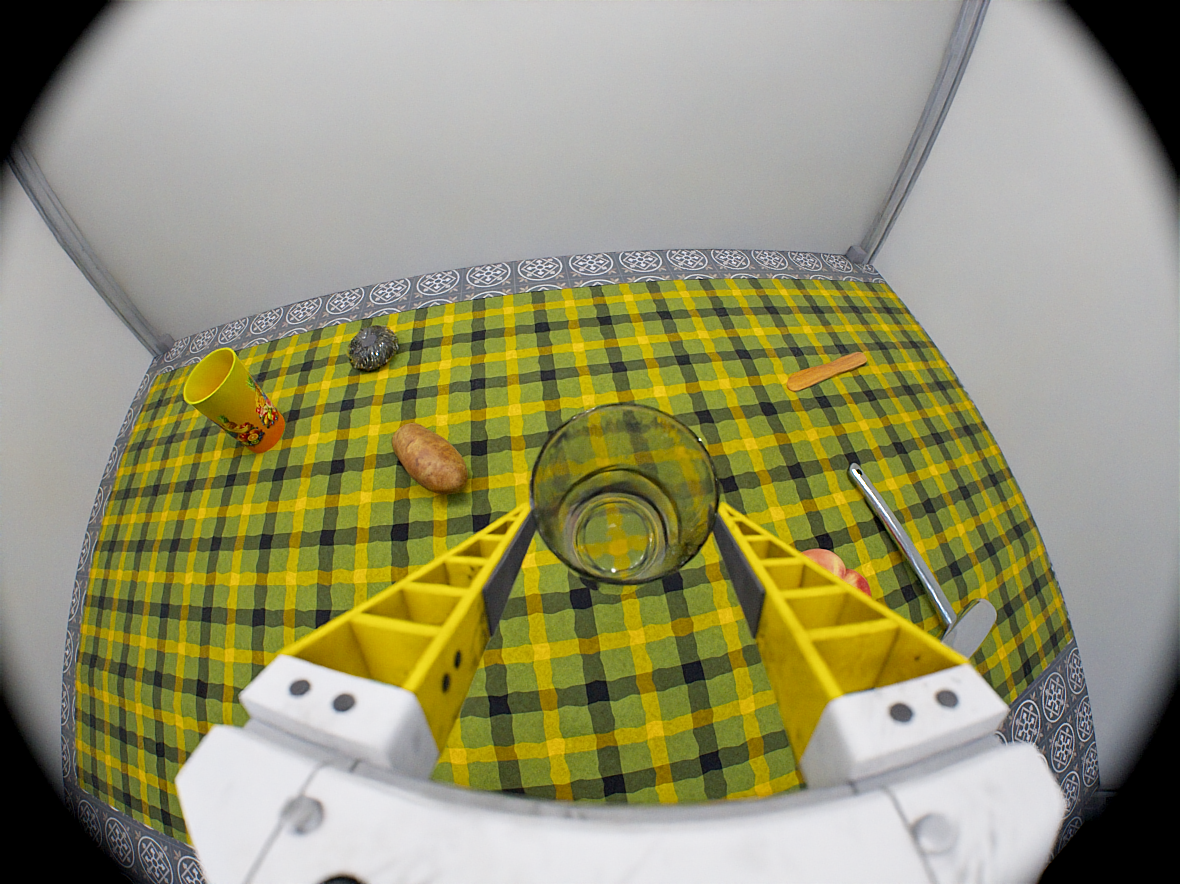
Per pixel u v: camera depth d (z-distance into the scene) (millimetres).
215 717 250
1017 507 391
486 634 89
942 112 384
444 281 598
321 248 516
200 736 236
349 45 291
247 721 257
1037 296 342
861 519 393
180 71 218
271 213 438
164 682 255
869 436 453
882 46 330
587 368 495
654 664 321
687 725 291
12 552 184
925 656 53
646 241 631
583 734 286
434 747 56
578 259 628
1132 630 184
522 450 435
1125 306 206
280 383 484
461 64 350
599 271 611
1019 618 308
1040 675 264
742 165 520
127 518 355
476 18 305
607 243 624
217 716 251
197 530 361
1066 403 321
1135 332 199
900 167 506
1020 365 395
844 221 619
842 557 371
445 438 441
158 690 247
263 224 447
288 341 529
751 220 612
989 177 359
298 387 480
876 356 527
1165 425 168
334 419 449
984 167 361
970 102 331
